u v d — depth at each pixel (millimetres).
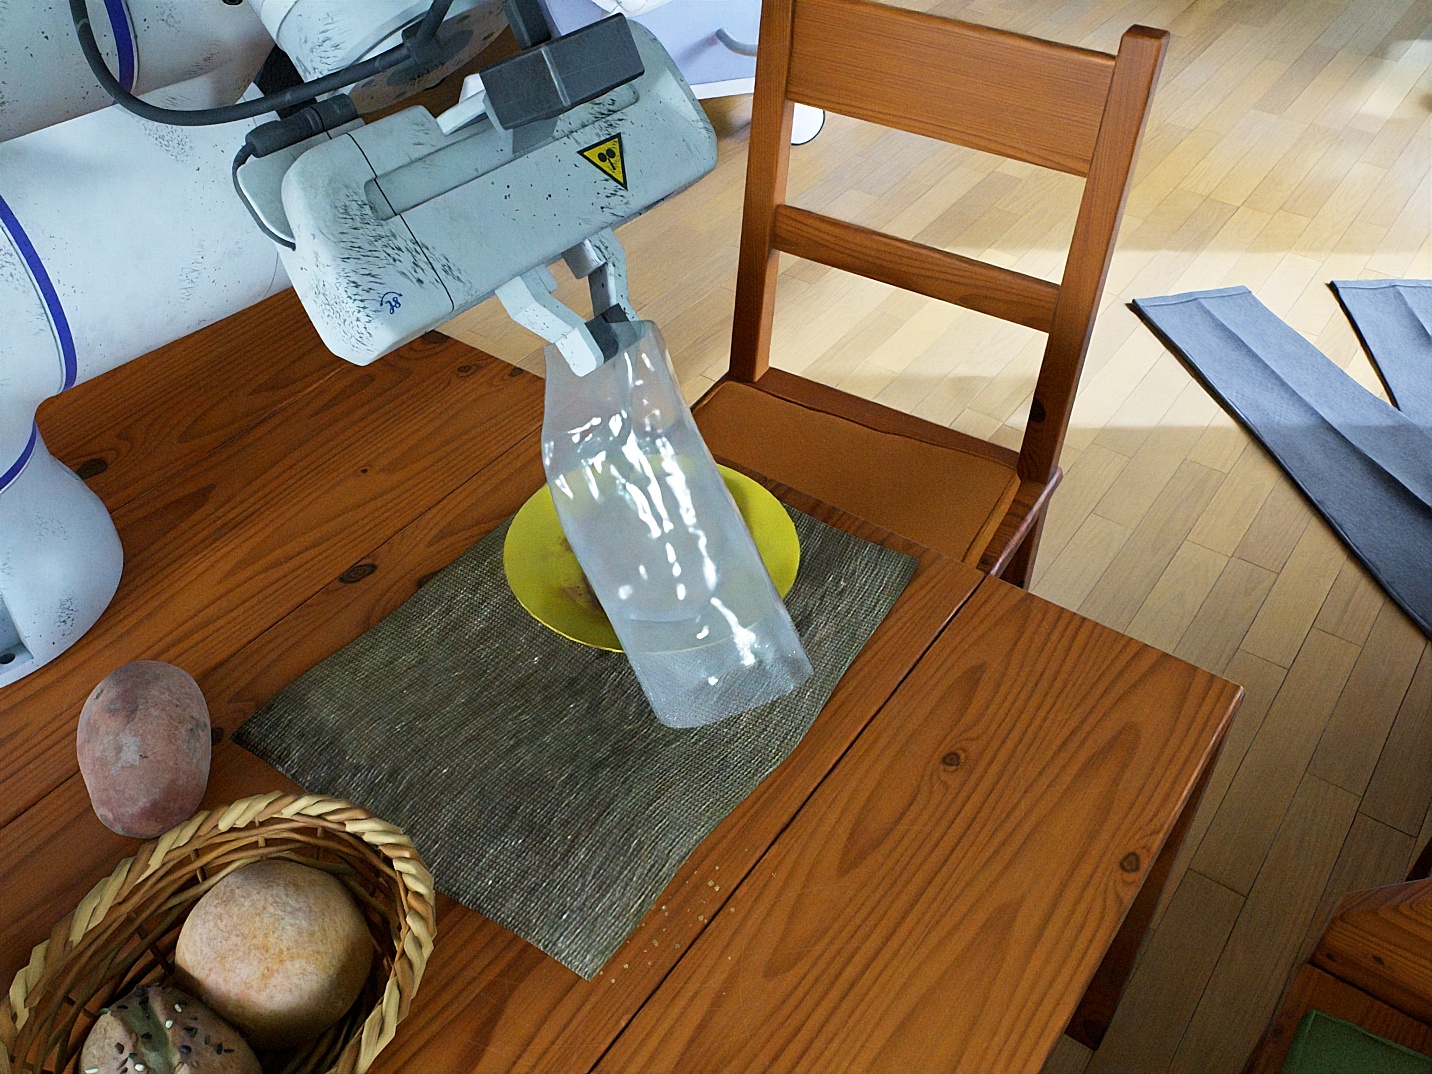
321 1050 619
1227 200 2832
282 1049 607
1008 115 1243
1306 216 2784
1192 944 1508
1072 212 2784
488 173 522
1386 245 2697
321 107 500
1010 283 1325
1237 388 2307
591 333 545
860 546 888
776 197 1411
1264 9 3656
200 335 1071
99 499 865
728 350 2386
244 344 1062
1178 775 753
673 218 2743
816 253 1423
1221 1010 1449
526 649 816
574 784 740
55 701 783
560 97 469
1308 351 2396
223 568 869
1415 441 2192
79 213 726
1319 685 1804
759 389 1497
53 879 693
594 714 778
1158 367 2364
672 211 2765
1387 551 1999
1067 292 1288
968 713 785
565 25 2657
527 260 524
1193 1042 1421
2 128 552
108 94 579
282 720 770
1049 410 1358
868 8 1263
